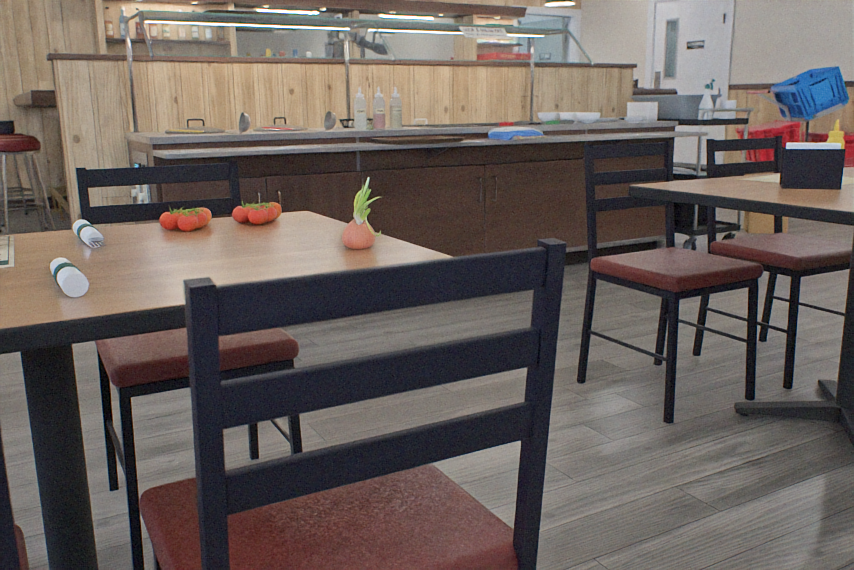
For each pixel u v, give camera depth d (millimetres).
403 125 4694
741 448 2297
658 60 9522
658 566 1721
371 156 4011
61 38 7646
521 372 2961
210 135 3585
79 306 991
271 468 743
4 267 1235
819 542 1807
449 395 2738
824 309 3023
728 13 8543
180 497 1081
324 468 773
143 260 1280
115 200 4122
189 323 669
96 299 1026
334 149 3619
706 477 2123
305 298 709
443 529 993
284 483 755
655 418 2520
